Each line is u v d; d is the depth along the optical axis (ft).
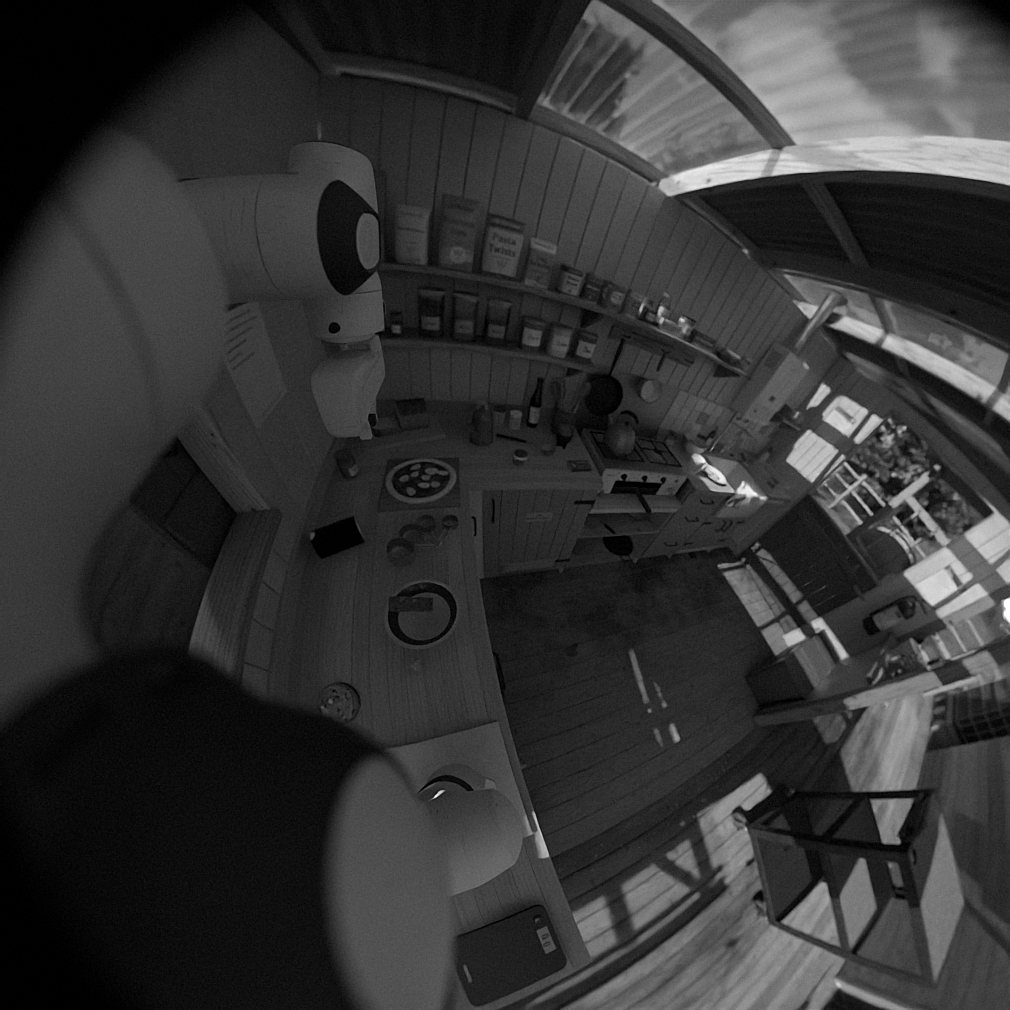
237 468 1.115
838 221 1.590
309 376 1.860
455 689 1.946
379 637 1.911
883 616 5.063
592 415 5.069
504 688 2.395
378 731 1.549
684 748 5.031
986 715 6.668
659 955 2.552
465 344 2.770
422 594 2.129
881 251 1.696
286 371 1.487
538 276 2.446
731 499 5.943
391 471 2.761
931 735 8.454
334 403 0.674
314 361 1.896
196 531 0.948
